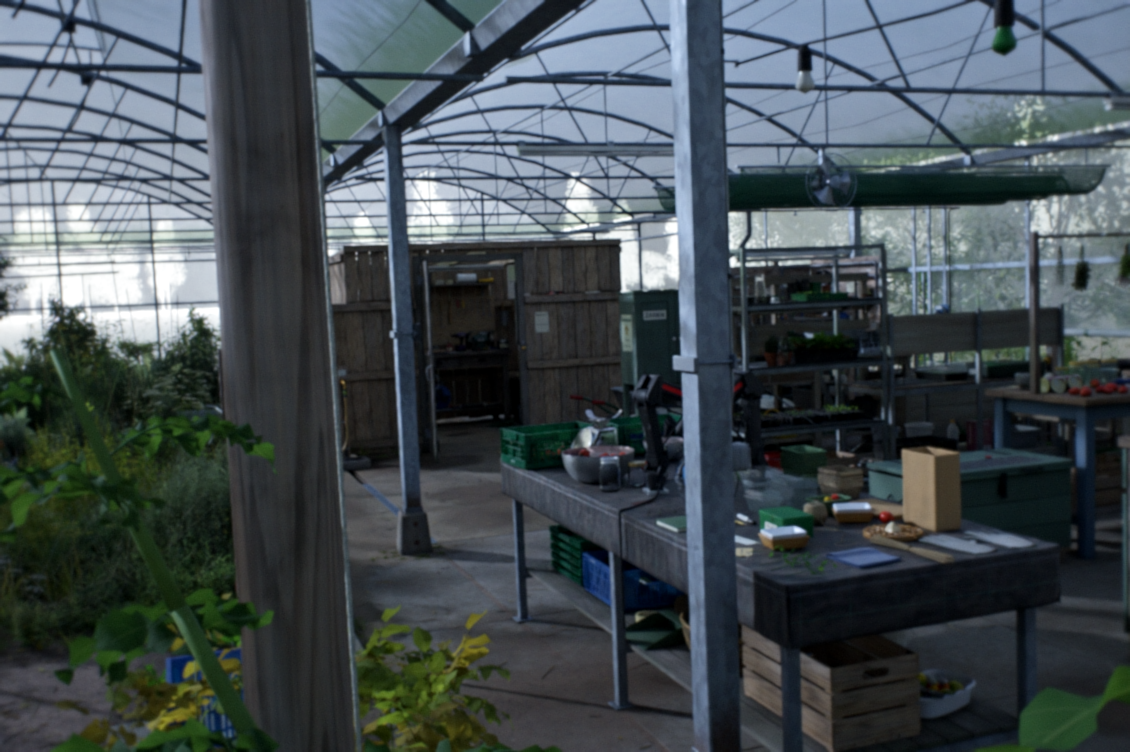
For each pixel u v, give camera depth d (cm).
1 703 447.4
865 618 296.2
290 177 78.0
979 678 430.2
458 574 621.6
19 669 488.6
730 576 298.7
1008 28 201.8
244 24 76.3
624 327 905.8
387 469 1008.7
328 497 81.2
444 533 729.6
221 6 76.4
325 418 80.8
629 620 440.1
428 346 1035.2
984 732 320.7
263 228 77.4
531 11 405.0
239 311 78.1
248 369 78.3
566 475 473.3
